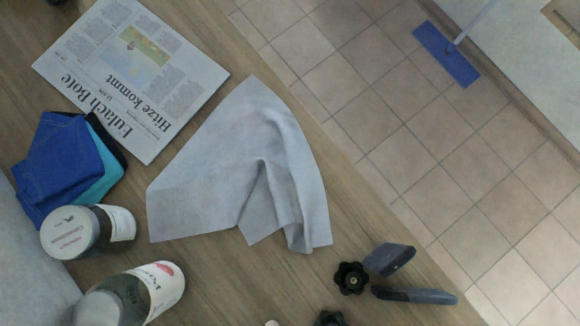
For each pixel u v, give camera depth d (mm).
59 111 608
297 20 1639
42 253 537
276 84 622
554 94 1386
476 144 1536
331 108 1559
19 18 641
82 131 570
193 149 597
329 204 583
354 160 1516
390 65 1601
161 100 608
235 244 569
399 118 1556
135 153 590
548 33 1239
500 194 1495
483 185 1502
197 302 552
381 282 561
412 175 1506
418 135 1540
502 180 1508
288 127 603
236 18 1637
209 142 599
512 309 1408
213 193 578
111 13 638
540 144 1539
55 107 609
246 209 579
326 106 1561
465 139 1539
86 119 596
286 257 566
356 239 573
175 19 644
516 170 1516
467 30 1392
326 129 1541
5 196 552
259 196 577
